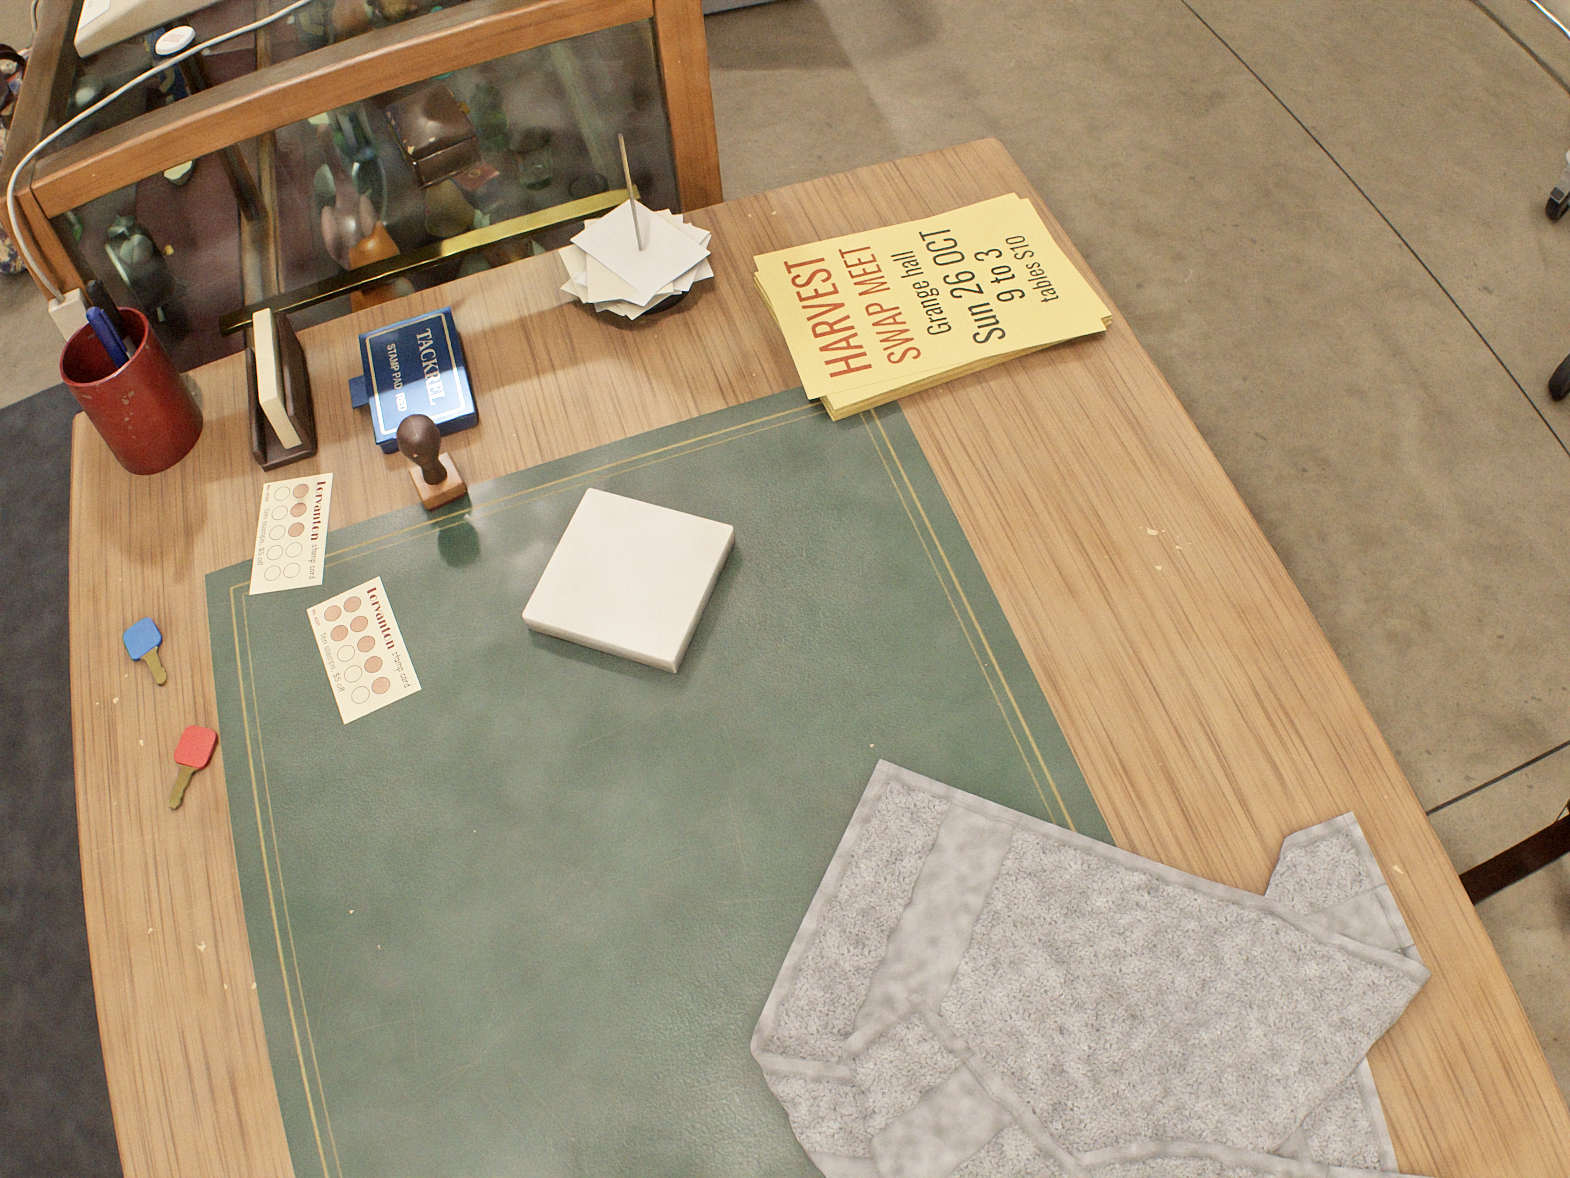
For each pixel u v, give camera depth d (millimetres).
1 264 2050
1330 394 1786
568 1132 605
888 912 654
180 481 833
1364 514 1674
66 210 764
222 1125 607
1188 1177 552
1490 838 1423
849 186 945
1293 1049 587
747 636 747
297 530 803
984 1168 571
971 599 753
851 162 2083
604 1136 603
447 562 784
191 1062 625
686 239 877
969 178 945
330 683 744
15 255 2058
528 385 856
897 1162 569
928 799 685
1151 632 736
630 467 815
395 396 837
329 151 1191
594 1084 617
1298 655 723
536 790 703
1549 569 1614
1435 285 1899
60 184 745
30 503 1803
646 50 2290
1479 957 621
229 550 799
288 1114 610
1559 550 1629
